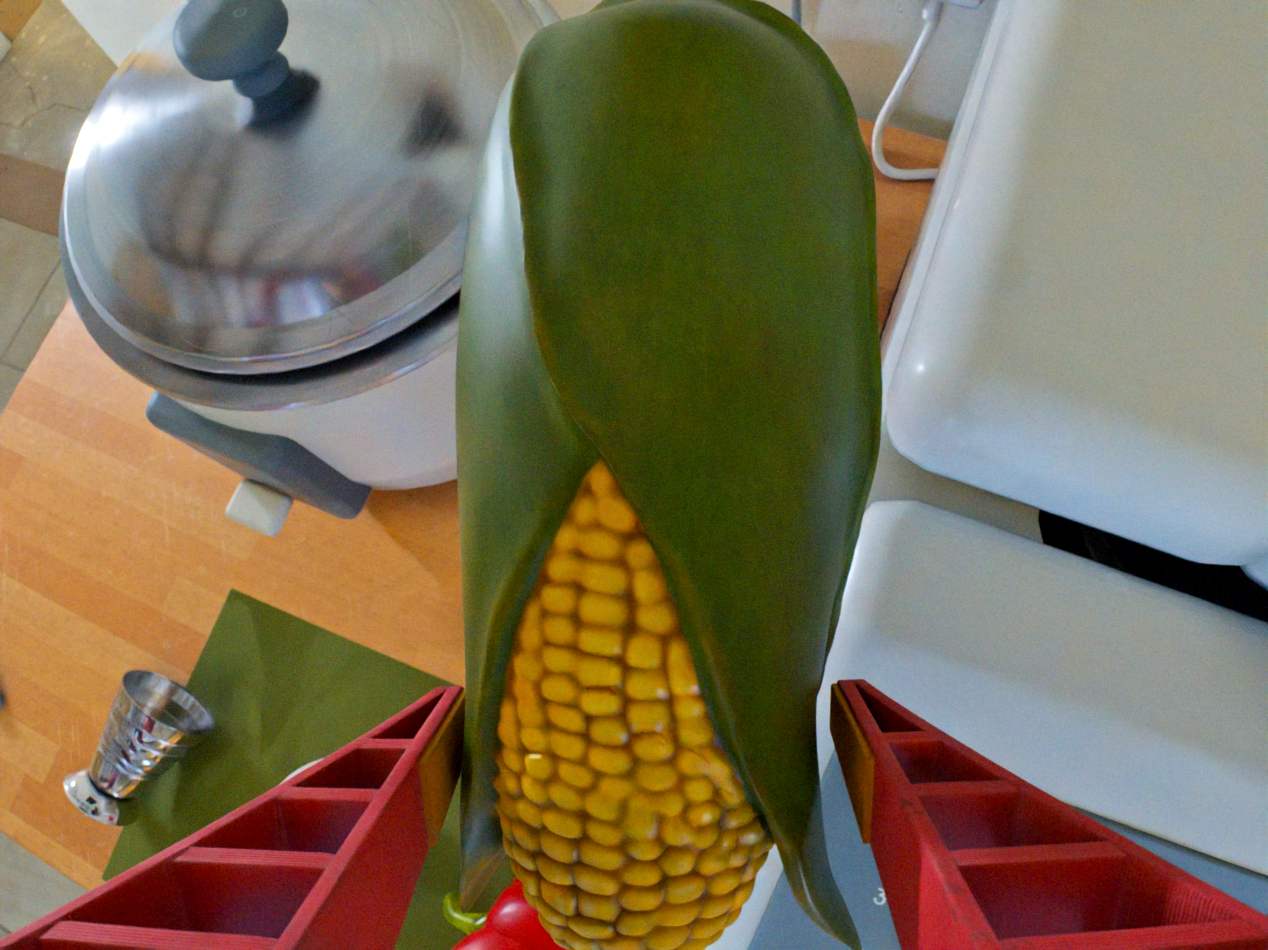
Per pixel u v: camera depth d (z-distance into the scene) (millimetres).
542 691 101
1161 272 161
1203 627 168
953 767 102
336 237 317
